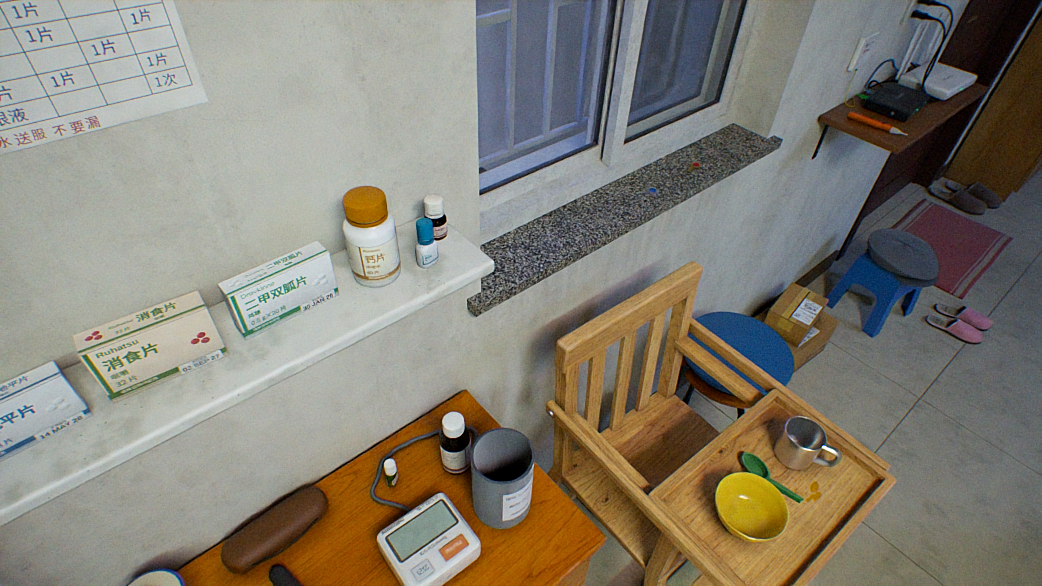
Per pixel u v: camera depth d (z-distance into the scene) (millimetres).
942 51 2013
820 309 2050
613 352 1541
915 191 3107
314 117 637
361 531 915
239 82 567
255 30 551
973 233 2839
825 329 2110
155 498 781
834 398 2085
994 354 2272
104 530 754
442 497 909
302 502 905
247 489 891
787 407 1146
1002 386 2157
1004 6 2496
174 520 826
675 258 1475
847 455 1079
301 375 835
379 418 1015
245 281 610
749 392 1197
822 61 1416
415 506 948
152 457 741
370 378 940
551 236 1129
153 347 563
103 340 538
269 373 609
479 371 1149
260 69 573
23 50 450
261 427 839
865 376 2164
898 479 1861
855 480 1047
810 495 1022
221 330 648
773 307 2048
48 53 460
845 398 2087
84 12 461
